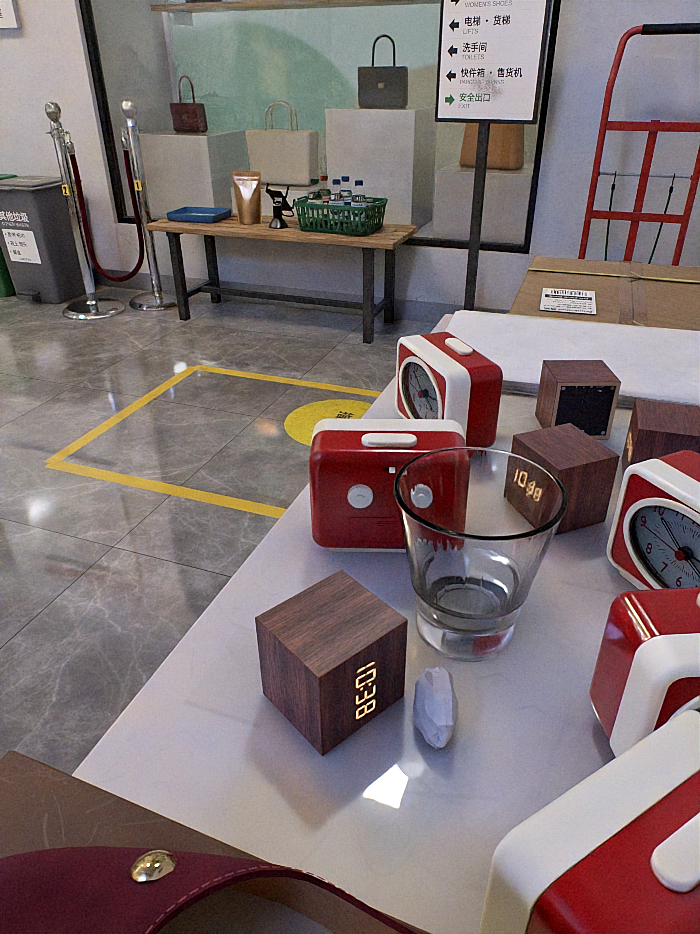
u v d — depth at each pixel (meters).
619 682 0.332
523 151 3.127
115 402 2.478
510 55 2.378
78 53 3.214
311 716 0.348
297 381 2.635
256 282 3.473
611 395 0.636
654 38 2.422
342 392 2.544
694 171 2.356
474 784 0.342
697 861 0.217
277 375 2.689
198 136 3.433
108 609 1.524
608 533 0.526
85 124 3.382
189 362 2.815
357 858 0.310
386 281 3.138
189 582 1.603
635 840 0.227
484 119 2.514
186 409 2.424
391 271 3.106
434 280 3.137
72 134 3.435
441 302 3.176
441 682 0.361
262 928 0.194
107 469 2.061
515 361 0.797
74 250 3.550
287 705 0.369
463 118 2.548
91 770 0.350
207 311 3.412
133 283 3.745
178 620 1.492
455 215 3.174
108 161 3.470
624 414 0.707
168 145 3.514
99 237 3.681
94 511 1.864
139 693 0.393
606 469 0.509
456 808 0.331
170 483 1.989
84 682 1.342
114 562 1.670
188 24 3.573
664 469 0.437
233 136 3.646
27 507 1.883
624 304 1.263
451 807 0.331
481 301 3.107
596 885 0.215
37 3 3.167
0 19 3.238
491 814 0.328
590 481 0.509
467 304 2.881
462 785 0.341
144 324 3.242
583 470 0.500
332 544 0.496
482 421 0.609
